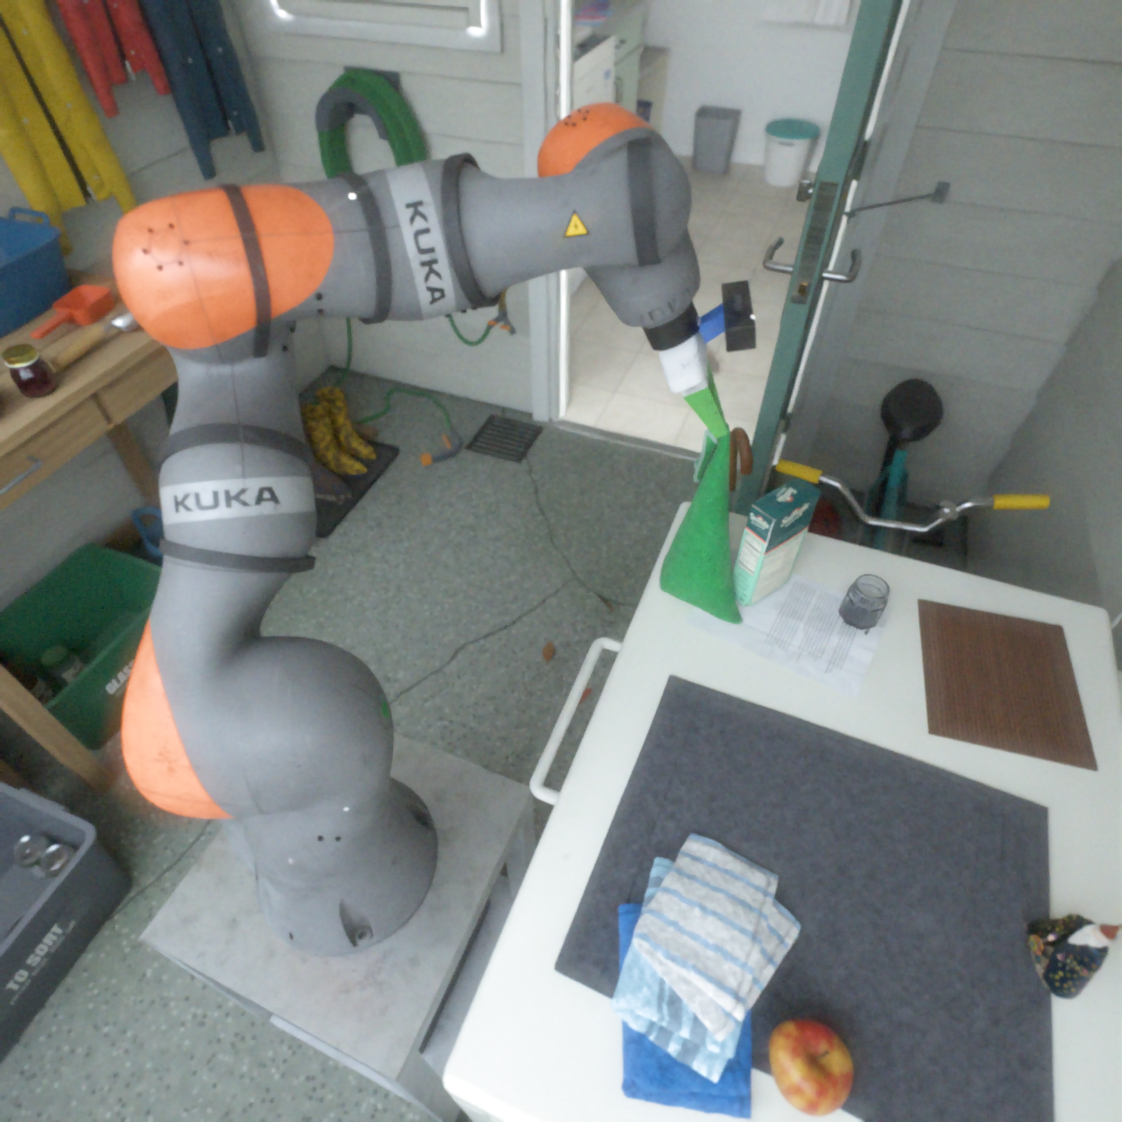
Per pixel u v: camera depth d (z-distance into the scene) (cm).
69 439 140.1
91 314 150.2
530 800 105.7
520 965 71.7
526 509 238.4
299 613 209.7
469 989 124.9
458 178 63.9
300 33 205.0
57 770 177.2
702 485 91.3
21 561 194.7
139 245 56.9
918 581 105.0
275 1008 86.0
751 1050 66.4
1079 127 156.1
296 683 65.4
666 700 91.5
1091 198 163.9
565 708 94.0
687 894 71.7
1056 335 185.7
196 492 62.8
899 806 81.8
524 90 192.3
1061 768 85.1
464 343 248.4
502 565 221.6
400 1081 83.3
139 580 195.4
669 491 243.5
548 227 63.5
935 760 86.0
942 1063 65.5
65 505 202.8
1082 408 163.1
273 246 59.0
